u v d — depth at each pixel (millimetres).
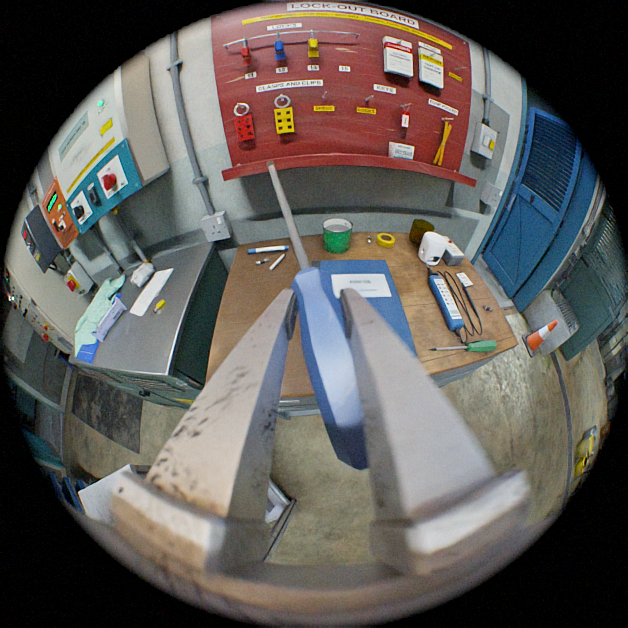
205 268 546
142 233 489
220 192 460
